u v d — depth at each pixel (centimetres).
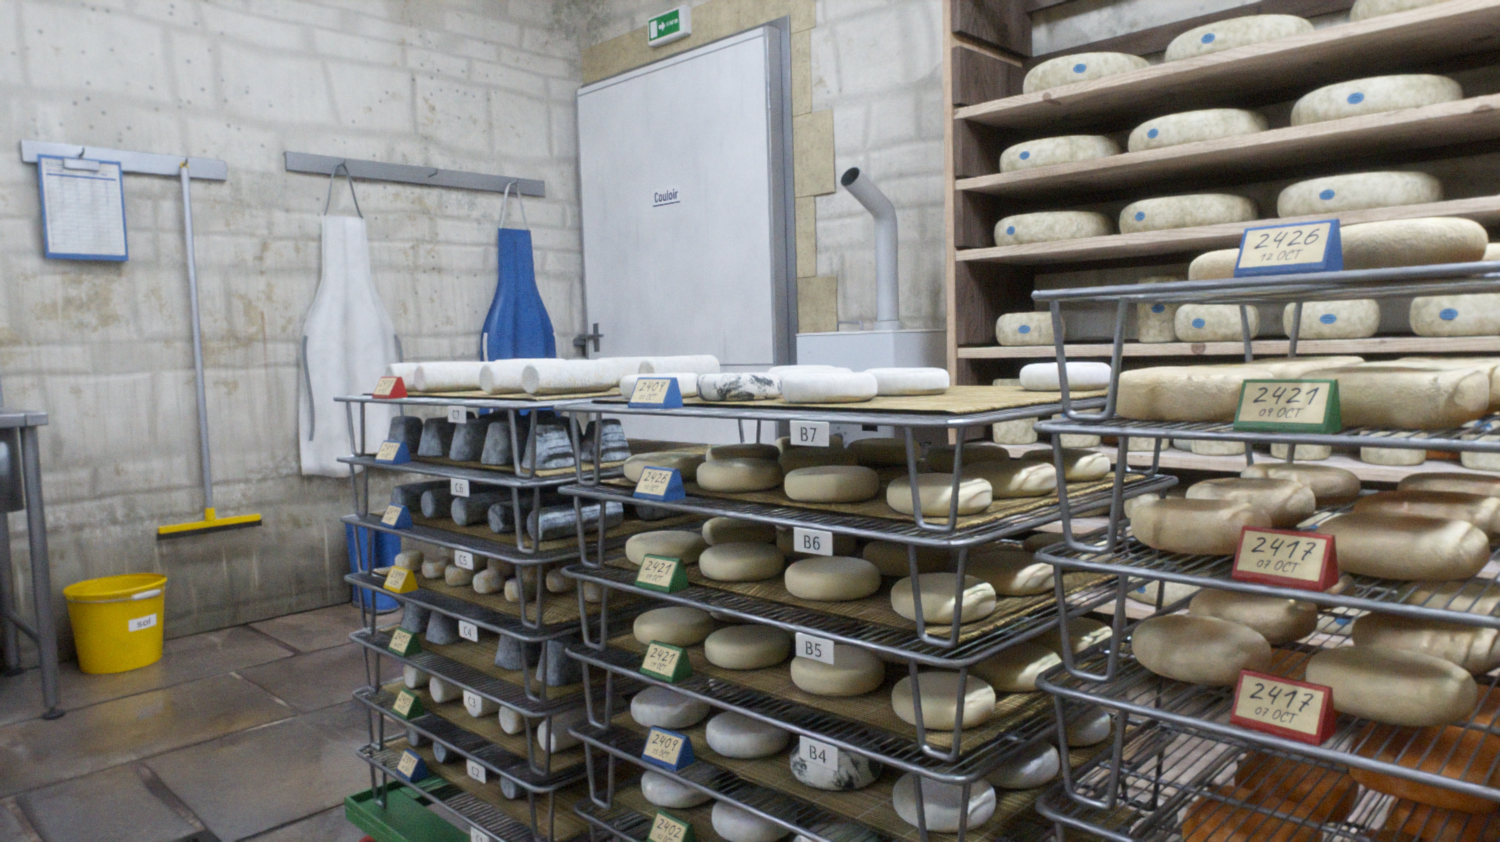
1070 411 81.3
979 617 98.1
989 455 126.2
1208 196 242.6
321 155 381.0
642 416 443.6
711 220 403.0
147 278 342.2
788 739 121.7
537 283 455.3
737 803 109.3
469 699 148.9
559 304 464.6
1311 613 90.5
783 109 381.0
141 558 344.1
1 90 312.1
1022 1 302.2
